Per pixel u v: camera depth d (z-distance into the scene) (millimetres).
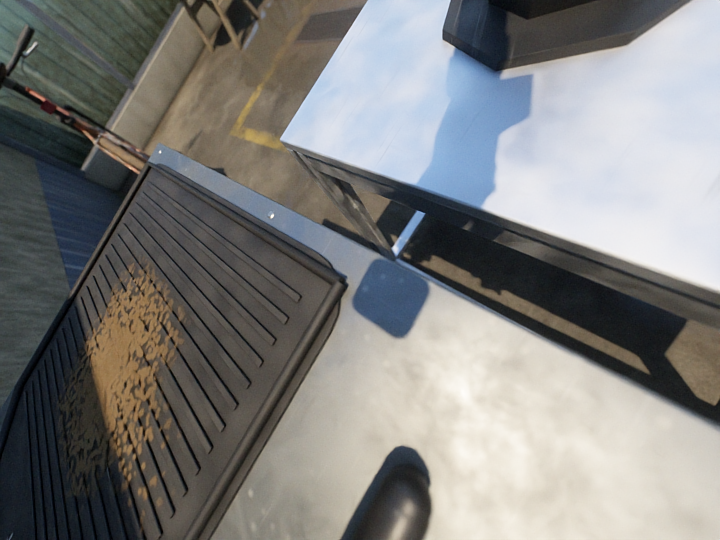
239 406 184
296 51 1743
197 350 220
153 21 2262
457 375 130
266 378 180
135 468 215
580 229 146
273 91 1742
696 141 133
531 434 111
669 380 577
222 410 191
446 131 205
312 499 147
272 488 160
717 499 85
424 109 221
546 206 157
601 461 99
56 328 392
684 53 146
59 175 2036
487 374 124
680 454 91
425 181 201
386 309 157
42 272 858
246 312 204
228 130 1893
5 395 481
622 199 141
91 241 1276
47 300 756
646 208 135
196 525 165
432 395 133
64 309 389
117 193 2590
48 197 1490
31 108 1980
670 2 148
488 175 179
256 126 1721
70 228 1279
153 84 2453
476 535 110
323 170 321
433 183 197
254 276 215
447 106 211
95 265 390
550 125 169
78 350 336
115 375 270
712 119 132
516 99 185
